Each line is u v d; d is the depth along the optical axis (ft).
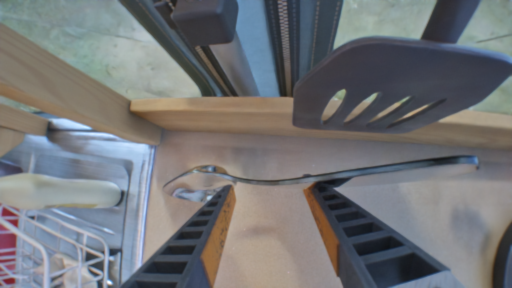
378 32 5.475
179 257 0.216
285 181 0.332
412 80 0.172
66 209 1.084
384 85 0.194
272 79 0.956
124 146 1.053
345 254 0.184
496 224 0.634
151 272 0.205
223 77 0.959
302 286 0.759
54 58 0.436
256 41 0.694
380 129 0.383
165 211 0.937
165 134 1.024
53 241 1.060
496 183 0.669
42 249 0.577
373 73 0.174
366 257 0.169
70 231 1.045
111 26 7.985
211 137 0.970
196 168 0.494
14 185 0.523
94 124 0.639
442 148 0.758
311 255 0.781
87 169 1.106
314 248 0.785
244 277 0.809
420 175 0.201
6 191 0.499
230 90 1.099
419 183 0.752
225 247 0.852
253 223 0.853
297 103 0.286
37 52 0.388
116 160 1.051
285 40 0.667
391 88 0.198
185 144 0.989
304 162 0.867
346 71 0.178
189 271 0.190
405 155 0.788
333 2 0.492
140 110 0.731
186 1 0.386
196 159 0.962
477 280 0.604
